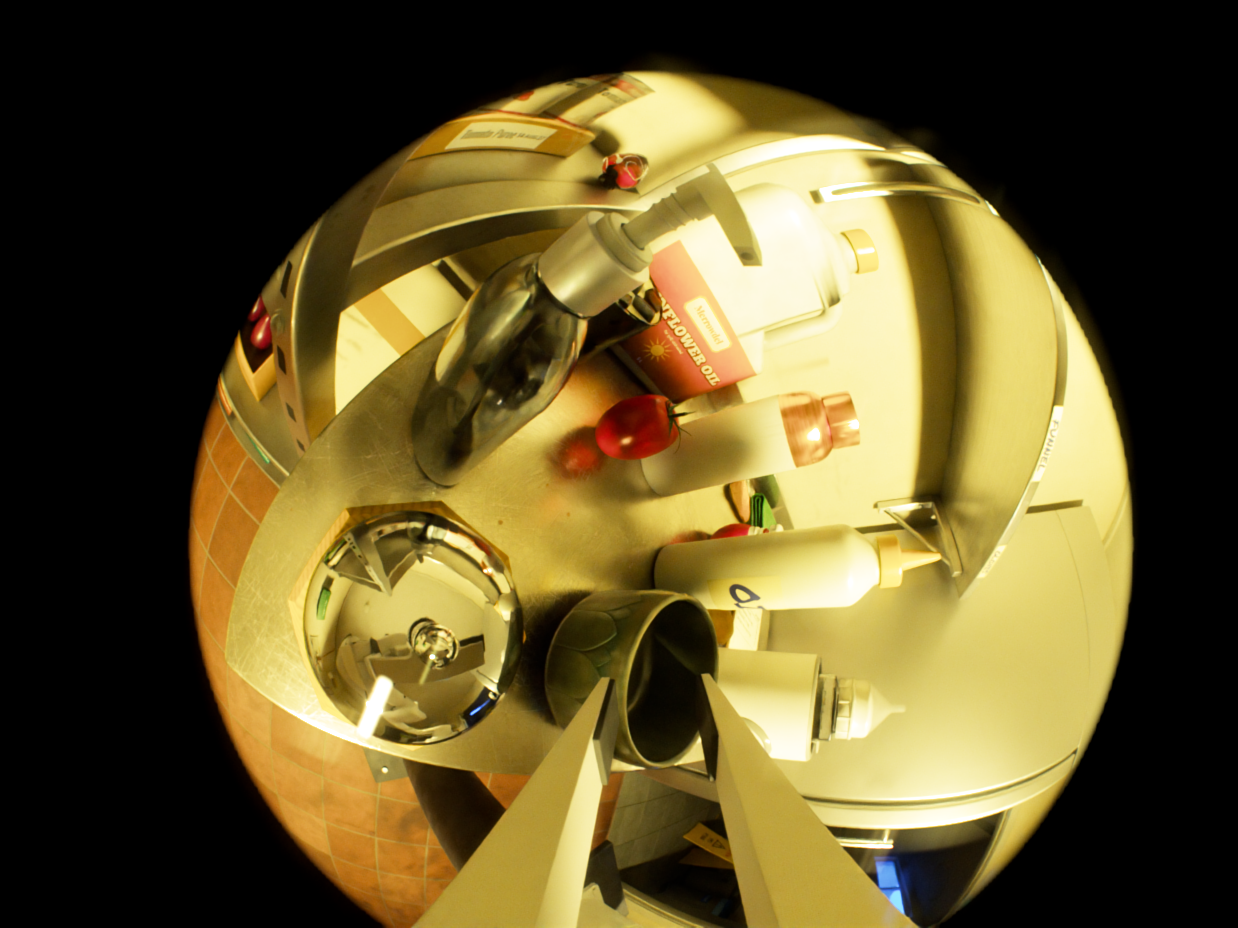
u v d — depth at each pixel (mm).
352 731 71
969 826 667
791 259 147
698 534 382
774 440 217
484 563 106
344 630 56
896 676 446
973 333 181
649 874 1290
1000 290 81
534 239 276
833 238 130
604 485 244
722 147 130
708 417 255
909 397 361
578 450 222
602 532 237
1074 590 201
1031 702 208
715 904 1105
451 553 93
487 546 113
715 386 298
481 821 262
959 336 220
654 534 298
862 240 129
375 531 72
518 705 154
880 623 523
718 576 246
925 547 533
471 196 56
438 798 288
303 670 59
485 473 156
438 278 238
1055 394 74
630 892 866
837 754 431
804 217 112
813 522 727
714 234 143
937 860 766
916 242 151
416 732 70
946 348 258
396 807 442
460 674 87
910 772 323
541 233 267
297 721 282
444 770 359
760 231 132
